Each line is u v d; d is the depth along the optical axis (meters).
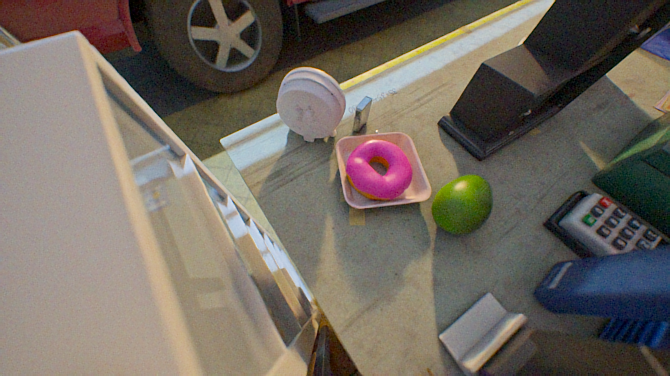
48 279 0.104
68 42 0.193
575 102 0.443
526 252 0.300
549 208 0.332
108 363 0.090
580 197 0.335
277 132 0.394
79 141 0.142
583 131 0.406
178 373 0.089
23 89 0.164
